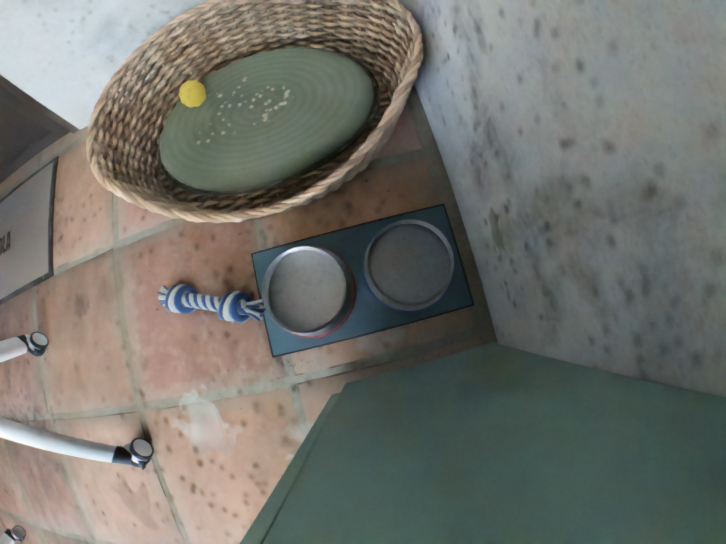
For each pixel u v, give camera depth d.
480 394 0.327
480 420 0.258
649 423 0.150
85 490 0.530
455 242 0.633
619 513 0.095
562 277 0.333
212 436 0.571
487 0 0.291
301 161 0.572
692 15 0.096
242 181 0.567
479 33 0.340
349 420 0.356
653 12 0.121
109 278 0.618
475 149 0.479
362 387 0.518
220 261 0.627
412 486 0.182
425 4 0.461
